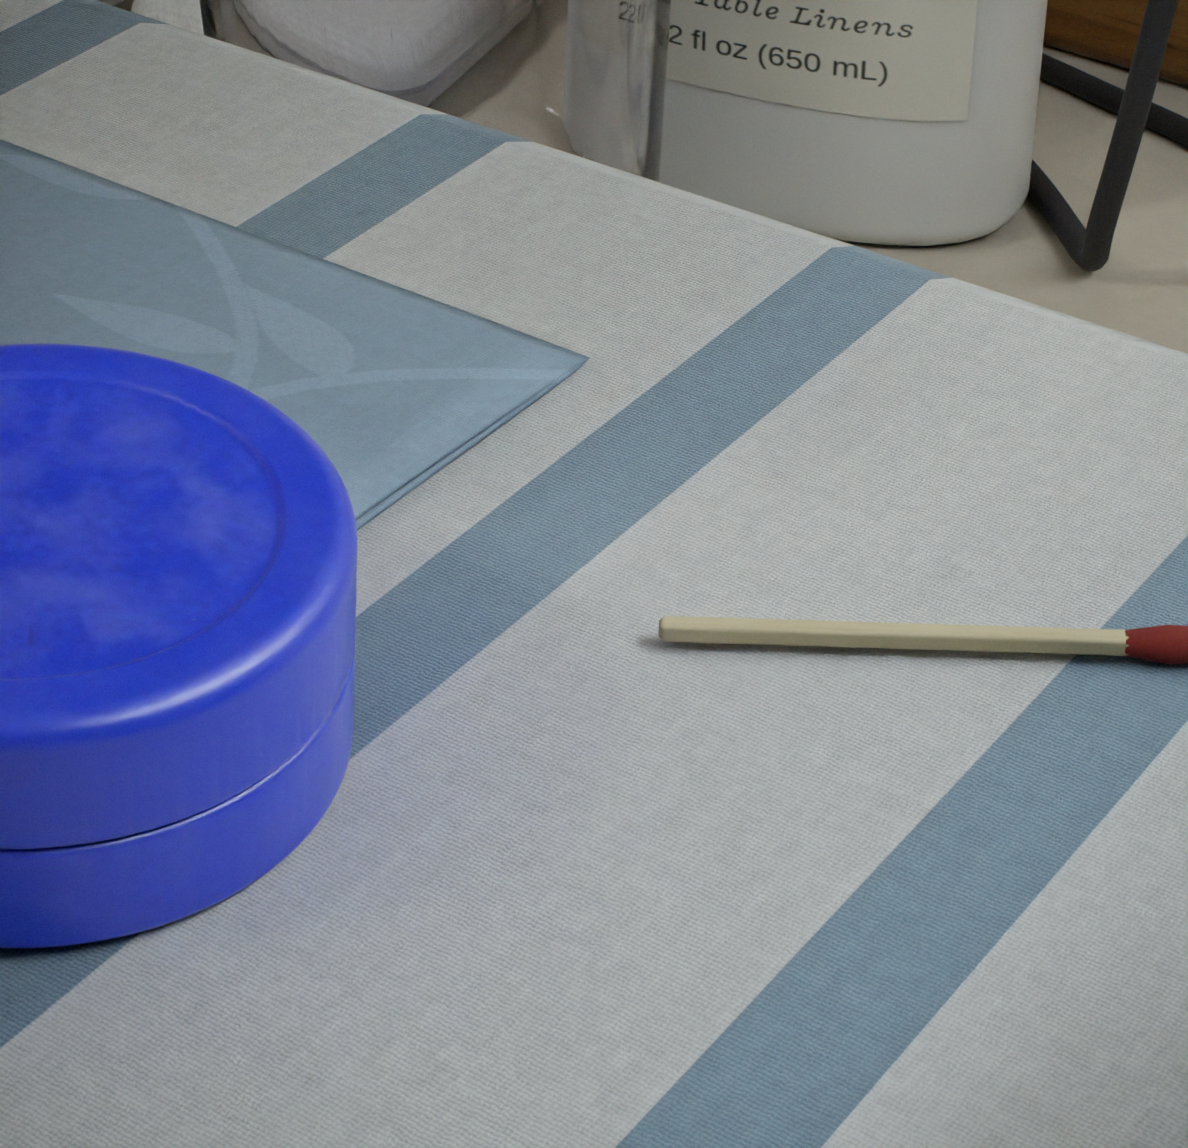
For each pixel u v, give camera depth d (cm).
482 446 31.4
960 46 54.2
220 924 25.3
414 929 25.3
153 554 25.3
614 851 26.1
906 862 26.0
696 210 35.7
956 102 54.9
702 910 25.5
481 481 30.9
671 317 33.6
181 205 35.7
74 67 38.7
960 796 26.8
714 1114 23.6
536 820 26.5
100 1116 23.5
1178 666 28.4
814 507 30.5
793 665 28.3
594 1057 24.1
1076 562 29.8
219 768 24.5
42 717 23.5
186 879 25.0
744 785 26.9
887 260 35.0
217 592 24.9
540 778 26.9
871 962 25.0
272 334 32.8
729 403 32.1
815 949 25.1
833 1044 24.2
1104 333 33.5
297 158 36.7
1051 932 25.3
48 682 23.8
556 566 29.6
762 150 56.4
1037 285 55.9
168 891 24.9
